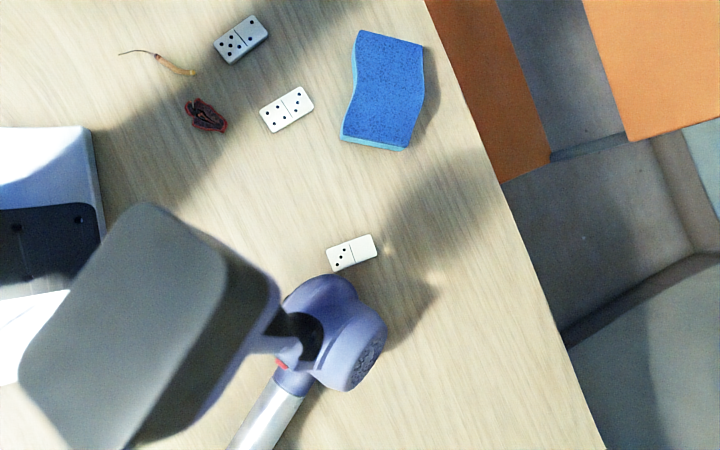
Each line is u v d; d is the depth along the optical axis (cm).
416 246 40.1
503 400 42.2
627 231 133.6
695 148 124.7
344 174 38.5
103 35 34.0
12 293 30.5
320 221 38.0
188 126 35.5
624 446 79.3
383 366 39.4
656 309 117.0
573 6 128.8
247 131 36.6
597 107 130.8
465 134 41.1
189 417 15.2
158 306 14.0
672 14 50.0
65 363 14.5
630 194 133.8
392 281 39.6
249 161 36.7
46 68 33.2
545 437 43.3
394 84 36.7
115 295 14.8
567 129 128.4
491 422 41.9
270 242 37.1
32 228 30.7
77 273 31.3
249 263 16.9
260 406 33.5
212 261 14.0
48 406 14.1
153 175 35.0
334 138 38.3
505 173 74.6
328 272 38.2
